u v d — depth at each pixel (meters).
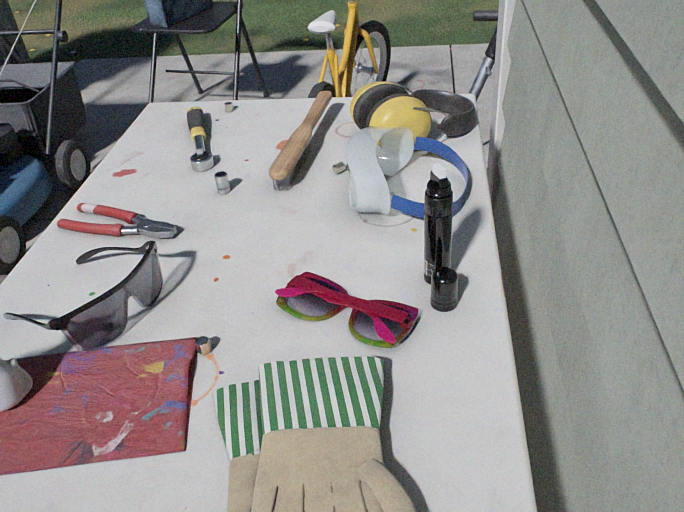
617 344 0.476
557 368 0.709
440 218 0.647
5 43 2.928
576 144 0.629
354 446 0.514
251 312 0.692
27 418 0.594
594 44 0.559
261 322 0.678
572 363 0.618
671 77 0.366
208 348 0.642
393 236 0.784
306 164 0.947
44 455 0.559
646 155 0.423
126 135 1.076
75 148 2.385
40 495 0.530
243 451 0.544
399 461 0.529
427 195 0.642
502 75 1.125
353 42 2.432
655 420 0.402
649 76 0.431
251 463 0.533
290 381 0.576
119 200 0.905
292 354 0.637
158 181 0.941
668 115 0.395
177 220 0.851
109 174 0.970
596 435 0.536
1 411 0.596
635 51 0.426
